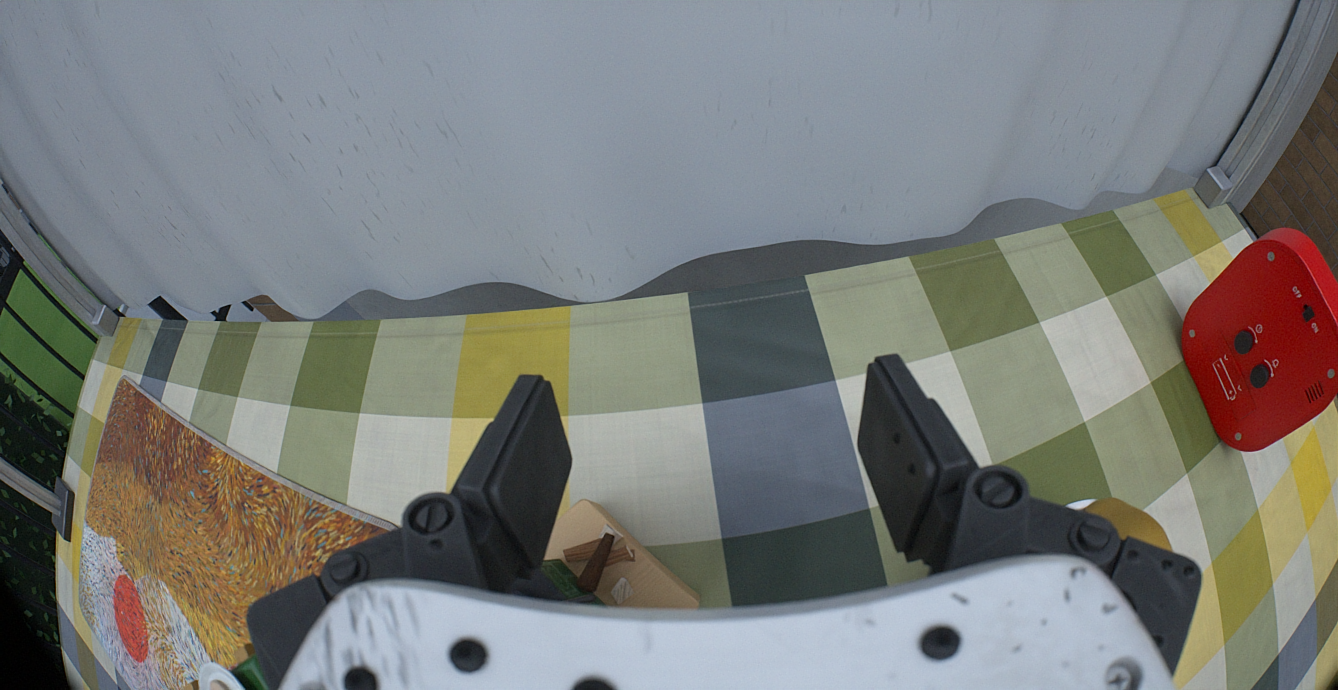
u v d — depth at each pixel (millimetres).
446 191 199
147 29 93
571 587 115
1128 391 171
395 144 176
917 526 69
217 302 233
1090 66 195
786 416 195
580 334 230
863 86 186
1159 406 159
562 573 122
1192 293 200
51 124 78
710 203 231
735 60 174
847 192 233
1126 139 217
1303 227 762
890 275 243
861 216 243
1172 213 250
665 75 172
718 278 723
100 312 187
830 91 190
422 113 164
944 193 231
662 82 174
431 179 193
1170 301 201
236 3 105
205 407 177
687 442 190
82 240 152
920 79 177
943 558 60
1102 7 168
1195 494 116
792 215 248
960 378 197
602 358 220
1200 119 241
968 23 157
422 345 225
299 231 203
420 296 245
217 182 153
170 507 114
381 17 132
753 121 197
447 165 185
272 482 153
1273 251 109
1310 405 67
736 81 181
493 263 241
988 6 151
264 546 125
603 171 186
